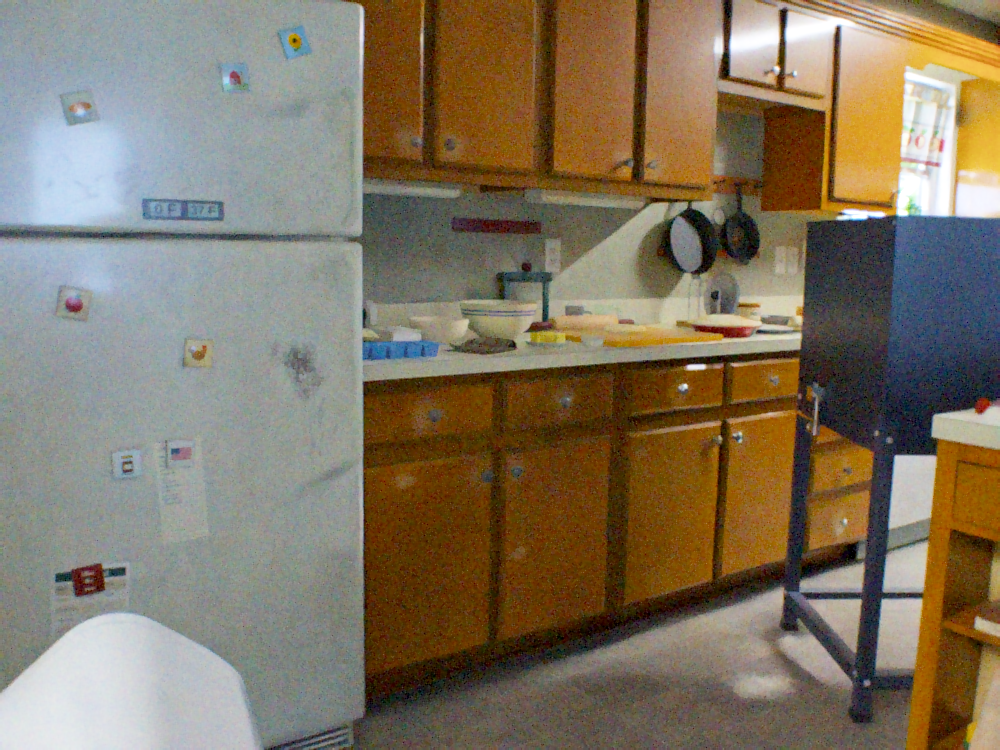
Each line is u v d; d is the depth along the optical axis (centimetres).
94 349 159.7
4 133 147.0
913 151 440.4
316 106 177.8
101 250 158.3
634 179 295.5
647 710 233.2
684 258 349.6
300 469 185.6
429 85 248.2
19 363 152.8
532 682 248.0
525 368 235.8
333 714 197.1
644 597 275.0
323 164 180.2
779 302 389.7
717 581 297.2
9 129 147.3
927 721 159.7
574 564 256.7
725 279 337.3
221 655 180.5
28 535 156.9
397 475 219.7
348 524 193.6
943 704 161.9
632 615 290.3
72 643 97.4
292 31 172.6
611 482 263.7
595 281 331.2
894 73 368.5
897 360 213.9
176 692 90.1
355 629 197.7
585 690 243.8
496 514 241.0
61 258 154.6
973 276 211.2
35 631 159.4
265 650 186.0
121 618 101.9
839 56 346.8
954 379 214.7
